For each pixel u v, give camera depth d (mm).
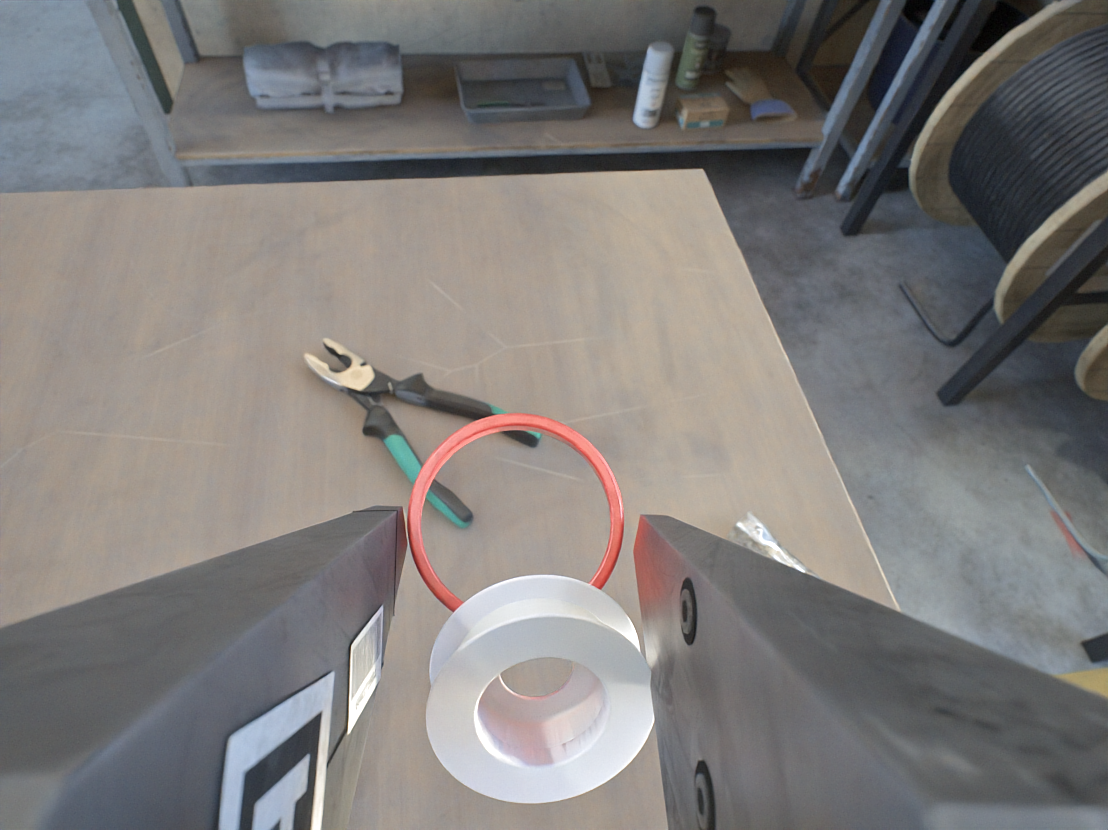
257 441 506
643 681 108
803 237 1876
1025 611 1295
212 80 1769
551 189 697
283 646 64
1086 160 1278
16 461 483
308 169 1899
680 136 1766
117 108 2000
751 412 552
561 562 468
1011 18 1892
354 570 90
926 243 1897
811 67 2132
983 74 1418
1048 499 1431
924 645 58
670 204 696
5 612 424
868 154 1850
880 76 1949
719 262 651
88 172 1831
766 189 1987
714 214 692
